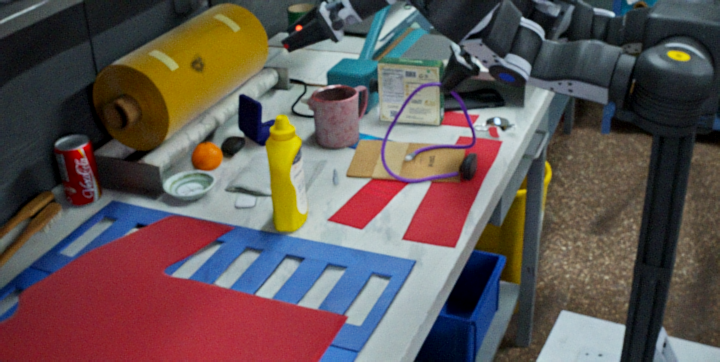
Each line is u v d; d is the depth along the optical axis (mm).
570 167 3360
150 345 1101
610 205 3081
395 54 1914
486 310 2103
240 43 1706
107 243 1337
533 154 1917
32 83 1450
